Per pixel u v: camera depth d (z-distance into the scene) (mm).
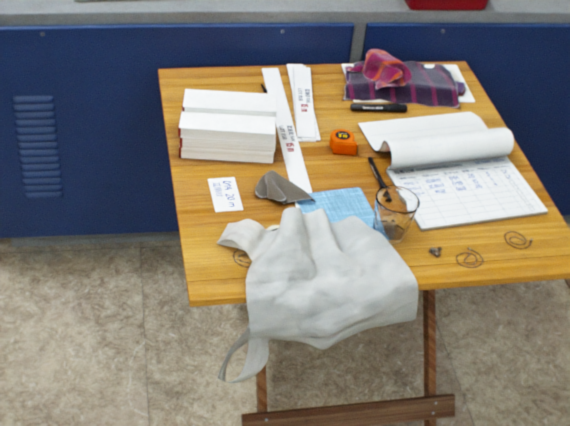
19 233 2517
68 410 2204
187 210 1790
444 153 1923
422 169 1938
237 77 2179
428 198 1864
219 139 1891
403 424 2248
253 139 1892
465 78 2256
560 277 1737
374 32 2264
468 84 2235
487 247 1772
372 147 1999
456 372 2390
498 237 1797
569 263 1753
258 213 1799
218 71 2194
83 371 2301
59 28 2131
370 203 1849
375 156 1974
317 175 1907
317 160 1948
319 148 1982
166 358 2355
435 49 2322
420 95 2156
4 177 2386
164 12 2161
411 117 2102
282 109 2087
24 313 2436
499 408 2307
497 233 1807
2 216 2469
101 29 2149
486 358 2435
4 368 2287
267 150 1909
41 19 2125
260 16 2206
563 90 2467
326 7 2235
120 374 2303
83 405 2219
